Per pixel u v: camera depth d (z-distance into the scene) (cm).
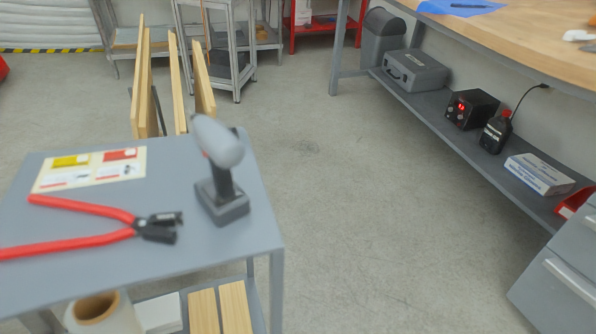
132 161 77.8
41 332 110.0
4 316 51.7
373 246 159.0
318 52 340.0
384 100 267.3
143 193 70.2
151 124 150.5
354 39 368.3
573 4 134.7
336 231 165.1
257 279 144.4
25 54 309.6
